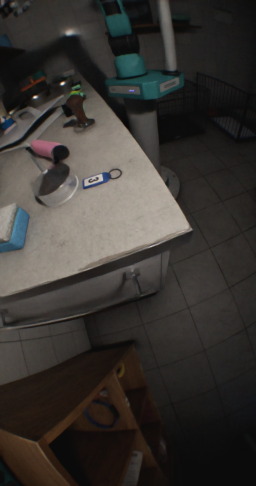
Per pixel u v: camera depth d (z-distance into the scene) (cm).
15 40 55.1
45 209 25.8
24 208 27.4
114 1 17.8
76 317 28.1
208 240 107.1
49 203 24.9
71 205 24.9
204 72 131.0
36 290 21.2
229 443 32.9
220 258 100.0
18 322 47.8
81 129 34.0
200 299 91.9
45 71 98.2
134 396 50.7
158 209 21.4
